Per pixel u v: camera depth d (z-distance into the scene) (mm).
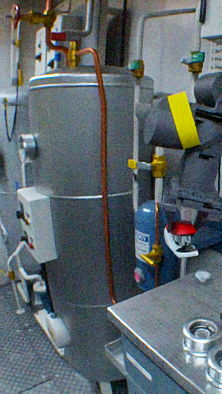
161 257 810
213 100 412
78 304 1047
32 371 1437
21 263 1700
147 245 829
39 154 858
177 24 949
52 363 1516
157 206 757
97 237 957
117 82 800
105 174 861
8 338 1624
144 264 858
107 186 908
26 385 1345
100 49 1102
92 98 783
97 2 1023
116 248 1006
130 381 689
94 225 937
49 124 801
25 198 882
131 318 599
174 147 431
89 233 943
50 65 1203
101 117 792
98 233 953
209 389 454
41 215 897
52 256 969
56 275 1023
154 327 581
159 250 790
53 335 1122
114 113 832
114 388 1431
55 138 815
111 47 1254
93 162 859
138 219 817
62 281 1021
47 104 778
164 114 397
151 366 579
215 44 866
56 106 776
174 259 873
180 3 913
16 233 1746
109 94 800
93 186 888
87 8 1006
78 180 867
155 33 1035
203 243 981
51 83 751
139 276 865
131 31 1129
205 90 418
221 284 744
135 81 778
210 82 405
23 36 1603
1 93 1431
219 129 434
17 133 1515
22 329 1718
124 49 1189
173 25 963
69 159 839
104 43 1102
